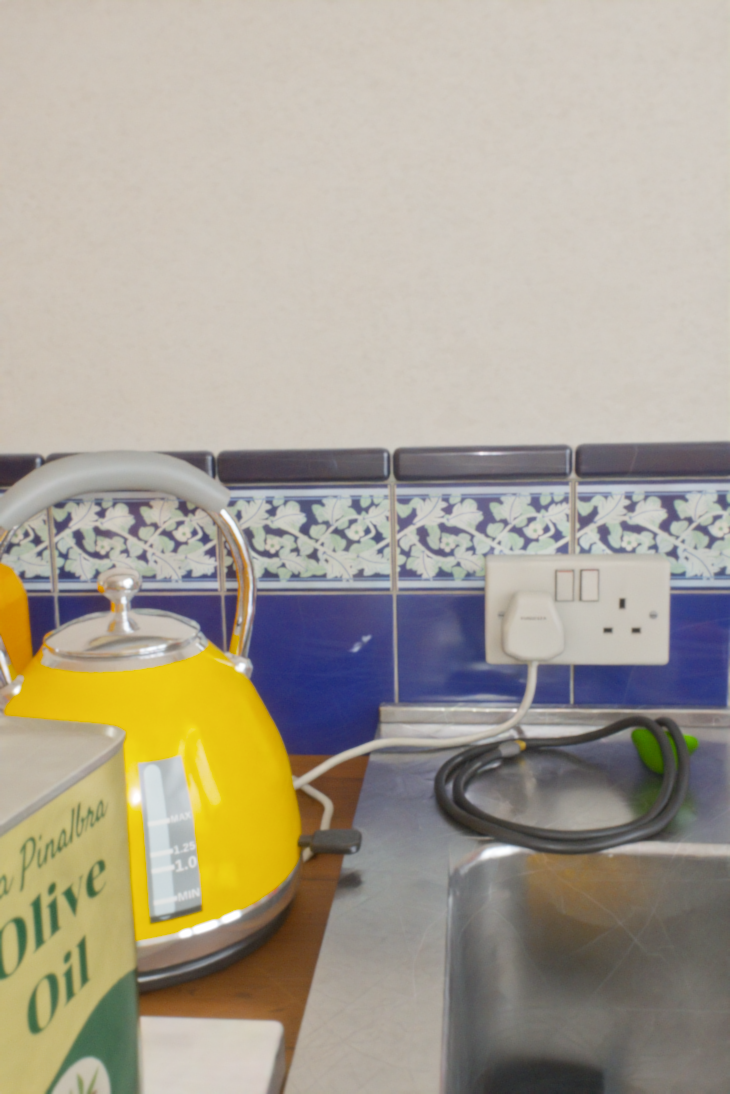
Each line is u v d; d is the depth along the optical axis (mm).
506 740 821
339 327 866
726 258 827
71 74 854
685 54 806
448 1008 502
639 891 663
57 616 925
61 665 593
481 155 833
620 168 824
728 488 848
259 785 601
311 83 837
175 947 562
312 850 632
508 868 665
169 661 598
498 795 737
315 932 631
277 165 850
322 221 853
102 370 892
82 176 867
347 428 879
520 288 847
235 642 659
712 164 817
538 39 815
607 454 846
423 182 840
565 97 820
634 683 882
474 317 854
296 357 874
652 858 660
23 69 857
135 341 885
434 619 890
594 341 848
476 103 827
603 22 808
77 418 901
